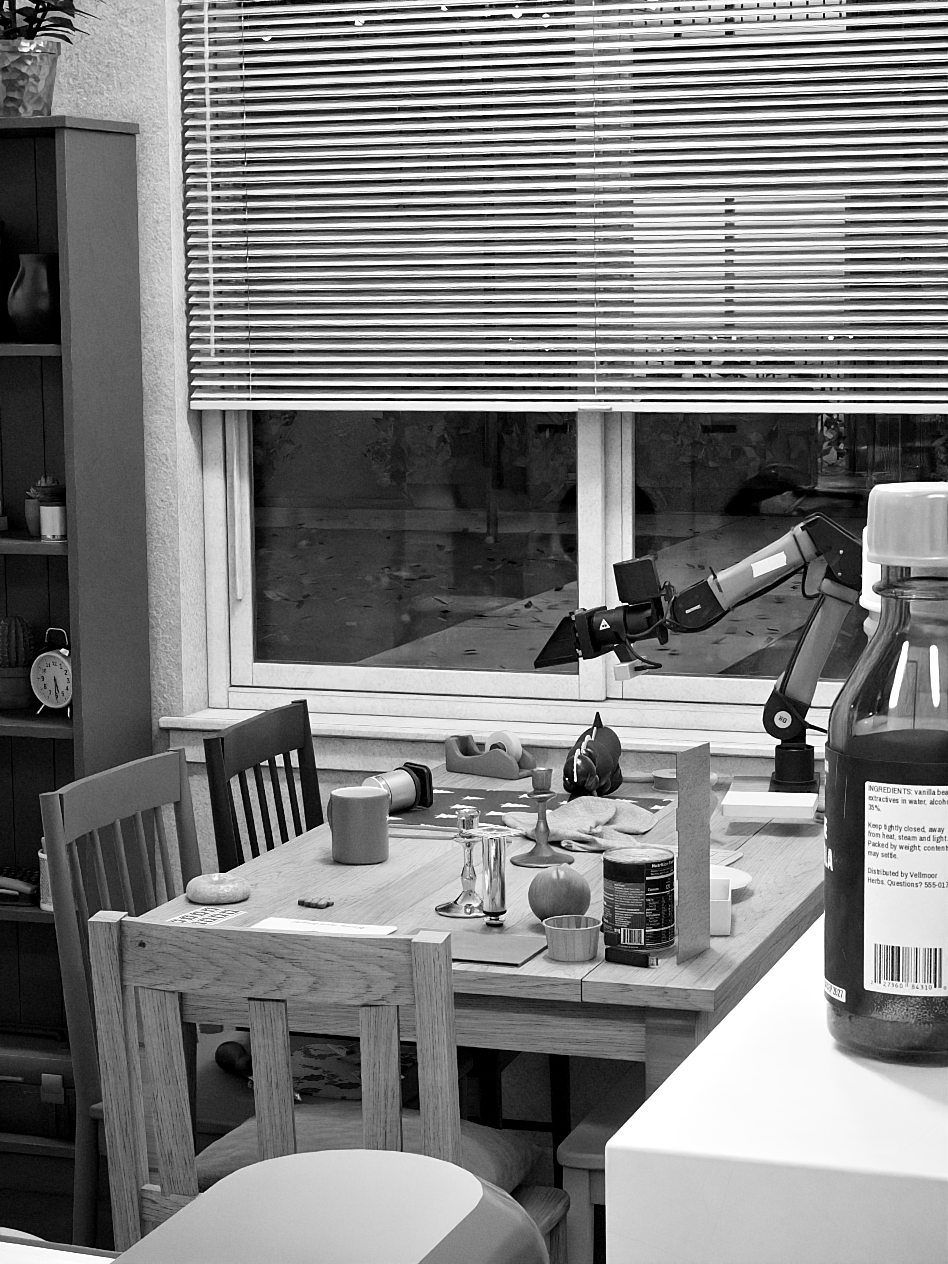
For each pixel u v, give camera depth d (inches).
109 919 116.89
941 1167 18.88
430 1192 34.59
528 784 173.70
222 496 190.85
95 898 182.52
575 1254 138.18
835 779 21.42
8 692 188.23
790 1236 19.12
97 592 181.39
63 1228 179.33
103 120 179.39
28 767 192.97
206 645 192.73
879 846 21.09
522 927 135.71
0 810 194.16
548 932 129.21
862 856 21.20
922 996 21.10
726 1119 20.00
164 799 157.29
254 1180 35.13
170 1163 118.69
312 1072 151.22
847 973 21.45
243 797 167.51
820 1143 19.43
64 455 188.95
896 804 20.97
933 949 21.04
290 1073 116.01
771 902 140.46
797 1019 22.65
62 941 145.60
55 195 186.70
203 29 186.88
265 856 153.04
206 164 188.05
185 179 187.10
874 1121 19.91
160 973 116.33
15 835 194.01
